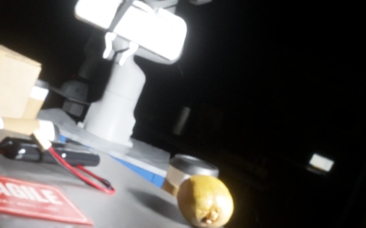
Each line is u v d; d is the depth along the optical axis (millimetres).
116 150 1263
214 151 3121
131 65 1382
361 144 5957
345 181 6016
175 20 800
